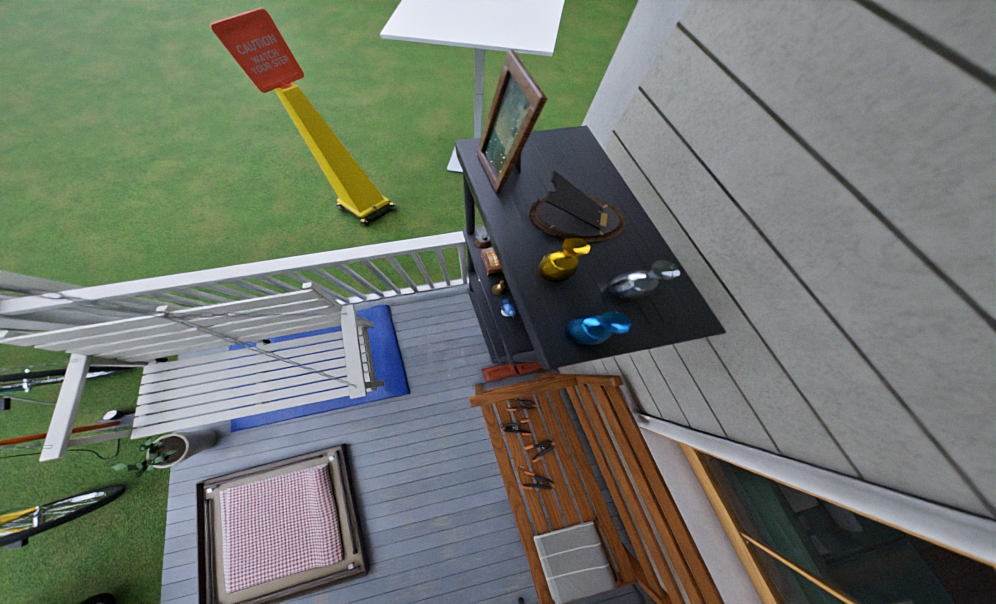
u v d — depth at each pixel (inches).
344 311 48.66
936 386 12.76
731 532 33.16
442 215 87.69
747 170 17.38
